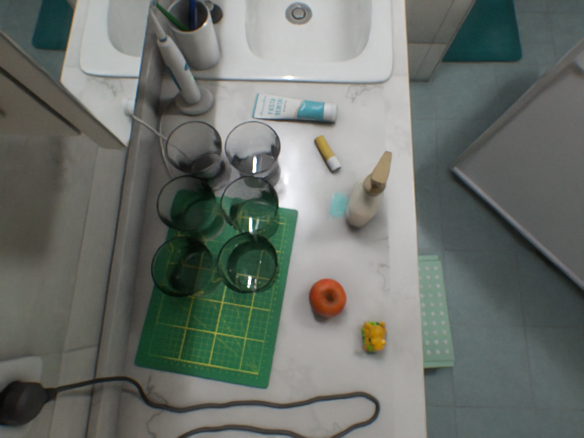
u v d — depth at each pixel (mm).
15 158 372
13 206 371
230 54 712
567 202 1152
